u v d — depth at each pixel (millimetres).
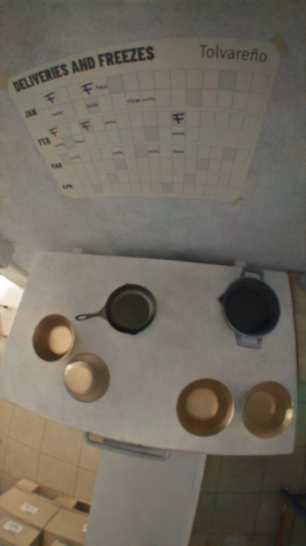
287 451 380
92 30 183
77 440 1110
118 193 526
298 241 556
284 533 578
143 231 676
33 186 528
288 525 598
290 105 235
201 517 788
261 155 343
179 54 208
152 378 533
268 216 497
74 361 529
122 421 484
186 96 271
